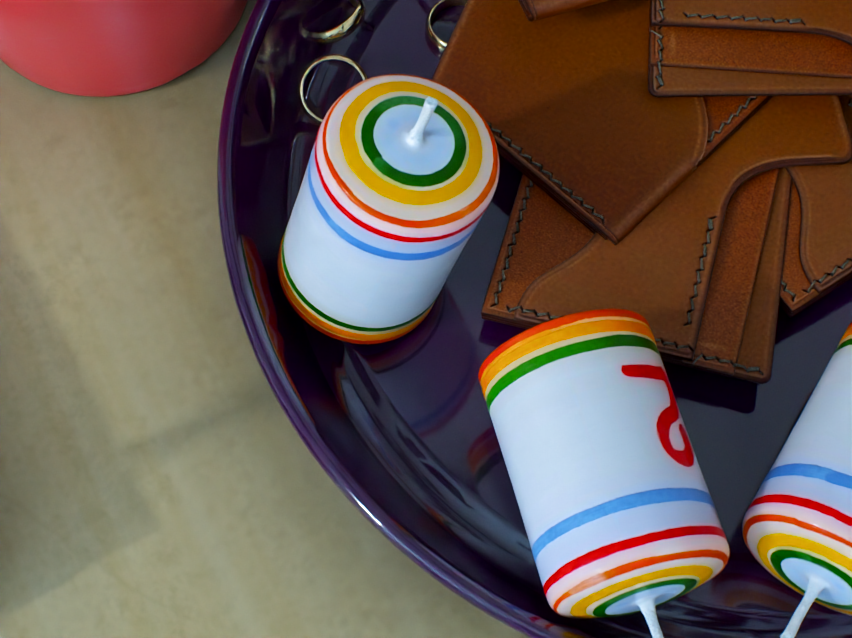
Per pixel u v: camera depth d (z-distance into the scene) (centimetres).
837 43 38.1
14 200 39.7
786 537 32.1
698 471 32.3
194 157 40.1
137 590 35.2
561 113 38.1
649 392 32.4
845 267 36.7
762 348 36.1
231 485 36.2
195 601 35.0
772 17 38.2
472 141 32.9
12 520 35.9
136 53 38.5
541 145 37.8
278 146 39.2
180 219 39.3
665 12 38.3
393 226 31.9
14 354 37.8
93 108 40.8
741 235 37.2
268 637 34.7
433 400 36.7
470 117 33.2
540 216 37.7
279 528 35.8
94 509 36.0
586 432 31.7
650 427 31.9
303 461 36.5
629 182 37.3
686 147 37.6
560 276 36.8
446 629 34.7
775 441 36.2
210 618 34.9
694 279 36.5
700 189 37.5
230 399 37.2
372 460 35.9
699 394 36.7
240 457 36.5
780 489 32.3
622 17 39.1
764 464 35.9
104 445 36.7
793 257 37.1
